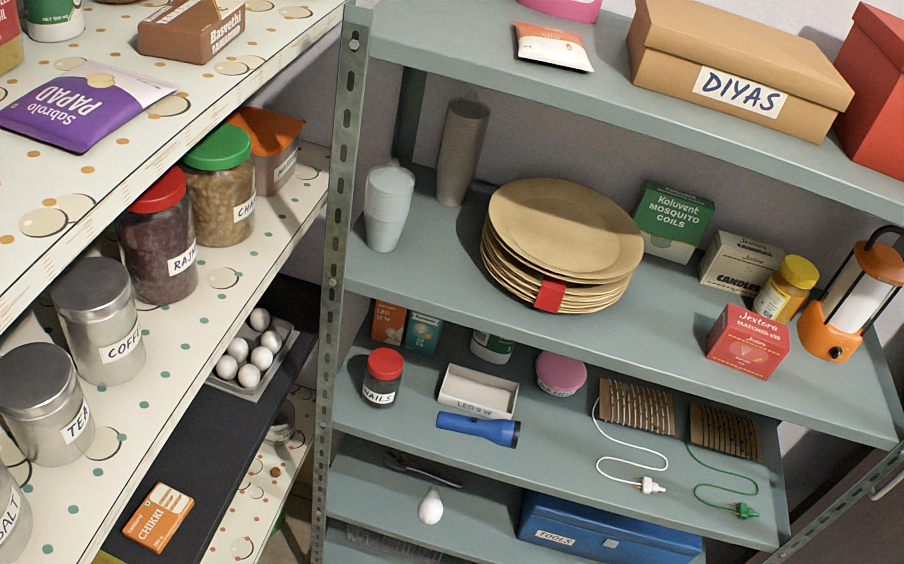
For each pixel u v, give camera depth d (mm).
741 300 1083
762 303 1026
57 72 619
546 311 967
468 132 1005
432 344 1325
